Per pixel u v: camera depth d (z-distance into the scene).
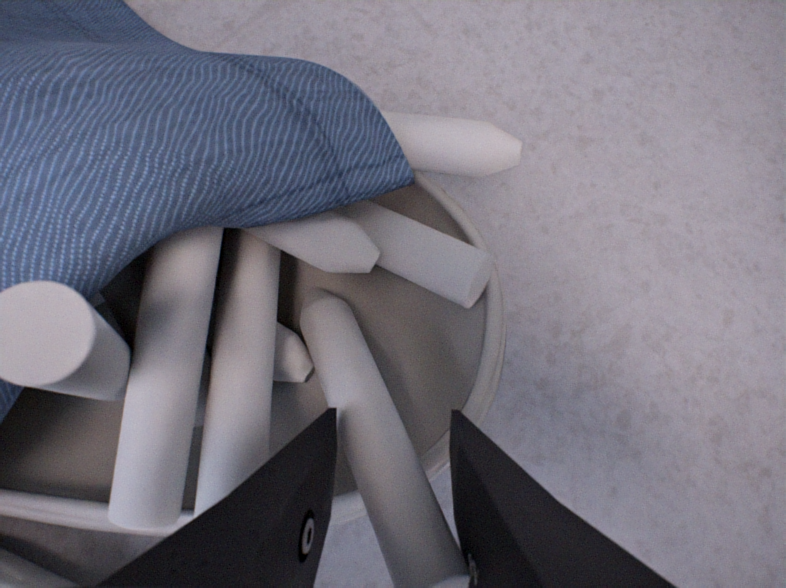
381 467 0.113
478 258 0.130
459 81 0.200
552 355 0.168
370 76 0.198
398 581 0.101
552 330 0.171
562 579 0.070
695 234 0.185
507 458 0.100
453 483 0.115
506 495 0.088
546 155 0.192
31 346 0.073
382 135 0.133
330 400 0.129
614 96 0.202
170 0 0.205
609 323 0.173
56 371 0.073
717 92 0.205
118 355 0.098
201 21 0.202
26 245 0.091
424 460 0.126
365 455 0.116
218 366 0.124
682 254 0.182
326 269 0.132
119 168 0.096
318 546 0.105
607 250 0.181
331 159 0.121
